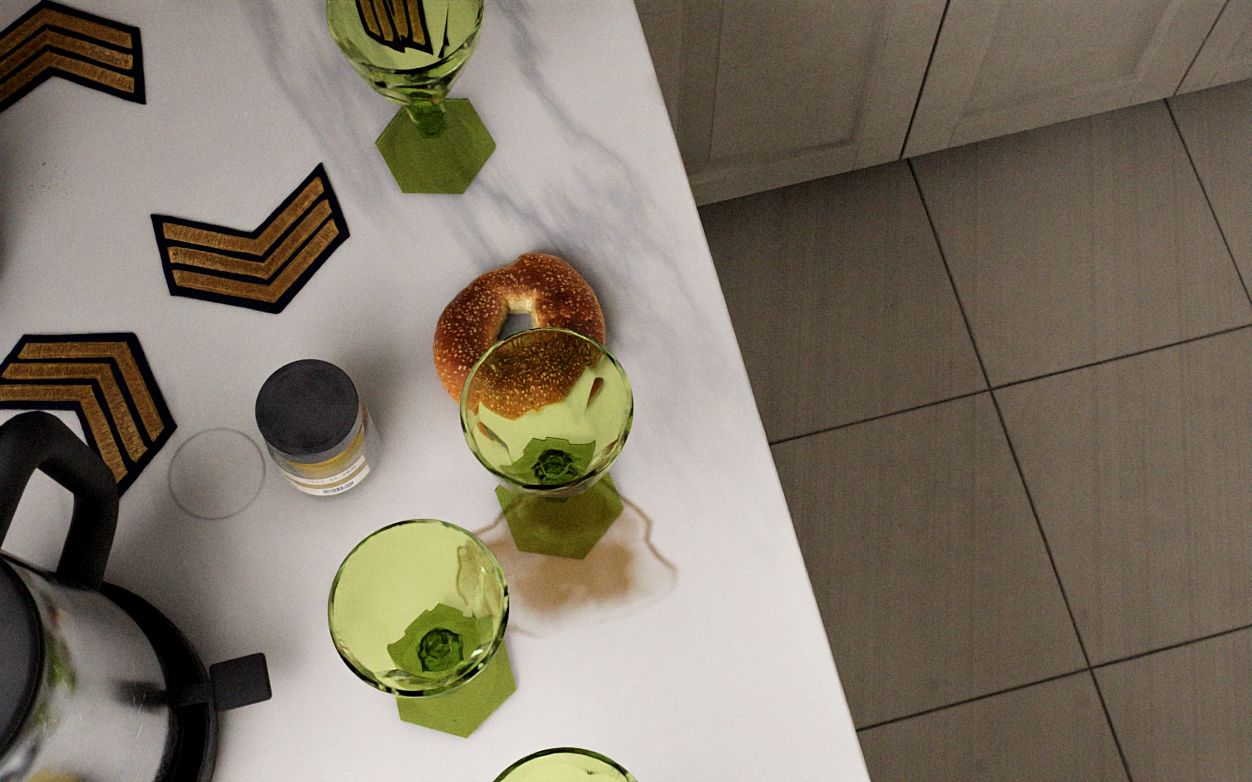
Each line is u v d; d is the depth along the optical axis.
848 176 2.054
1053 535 1.892
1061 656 1.842
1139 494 1.910
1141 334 1.980
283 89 1.061
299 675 0.927
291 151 1.045
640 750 0.914
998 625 1.854
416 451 0.975
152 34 1.075
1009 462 1.922
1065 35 1.757
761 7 1.557
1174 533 1.893
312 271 1.013
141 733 0.821
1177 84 1.930
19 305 1.006
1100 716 1.819
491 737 0.916
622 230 1.026
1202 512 1.902
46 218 1.027
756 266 2.010
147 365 0.991
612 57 1.070
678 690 0.925
